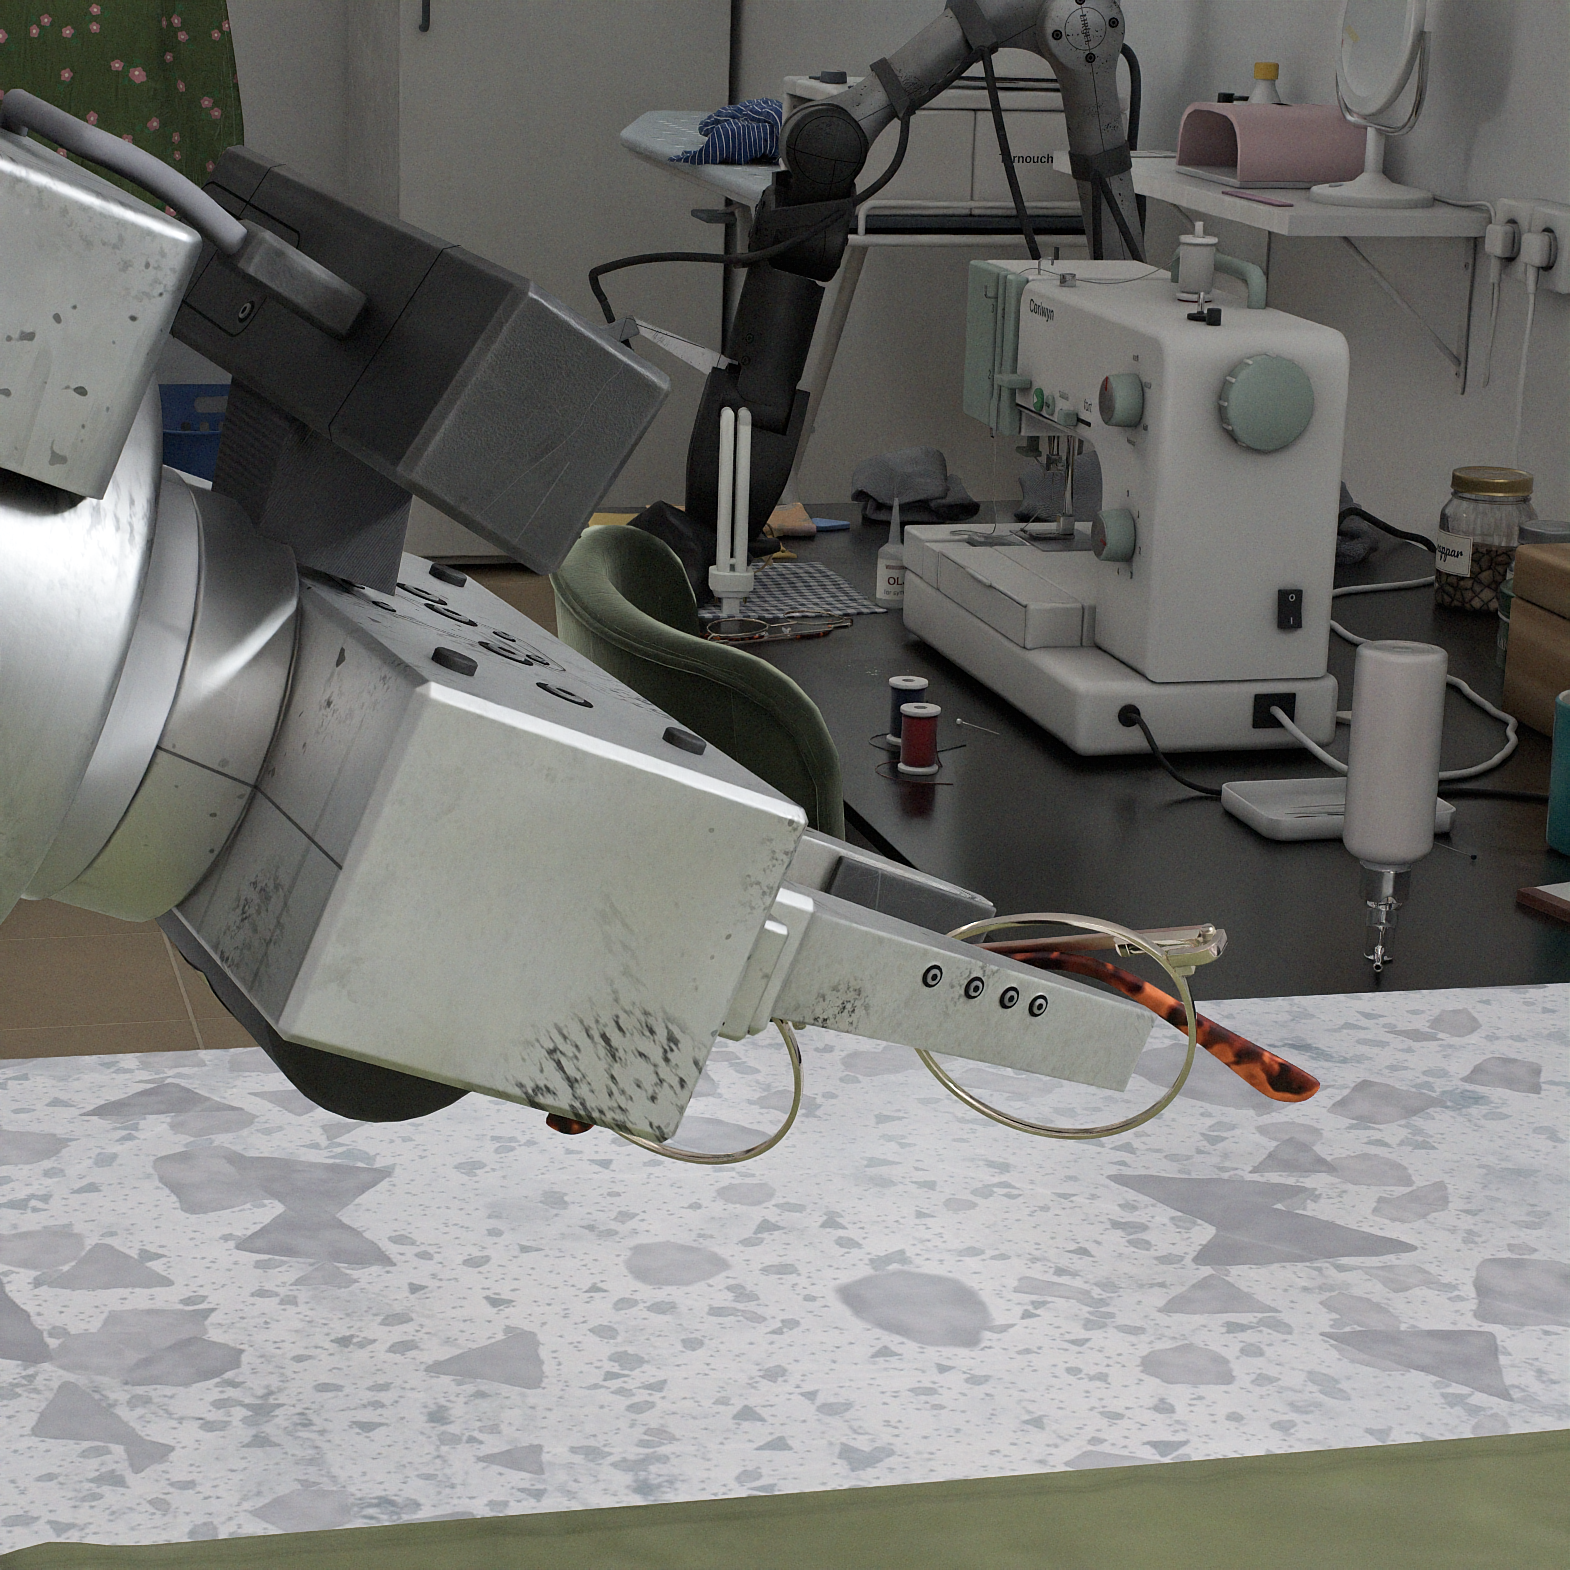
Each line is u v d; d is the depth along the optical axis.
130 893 0.475
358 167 6.602
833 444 5.799
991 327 2.614
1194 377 2.297
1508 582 2.690
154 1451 0.949
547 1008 0.456
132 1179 1.139
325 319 0.459
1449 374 3.609
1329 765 2.330
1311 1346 1.042
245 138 6.689
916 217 4.084
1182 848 2.161
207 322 0.504
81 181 0.428
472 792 0.442
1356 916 2.034
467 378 0.430
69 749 0.435
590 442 0.439
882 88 2.790
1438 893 2.085
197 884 0.476
